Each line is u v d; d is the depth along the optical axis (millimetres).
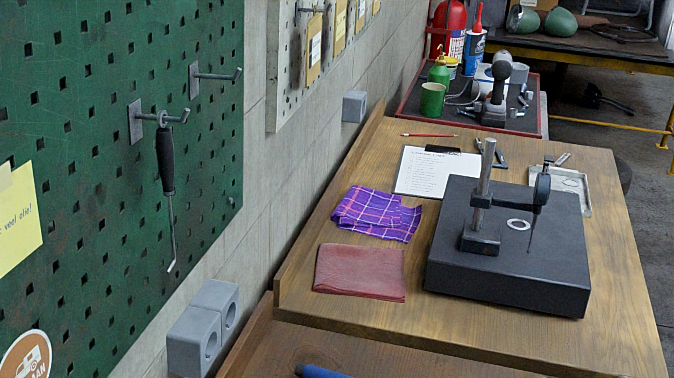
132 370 845
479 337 1274
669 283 3140
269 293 1252
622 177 3828
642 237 3500
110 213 693
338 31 1378
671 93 5637
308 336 1248
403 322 1300
